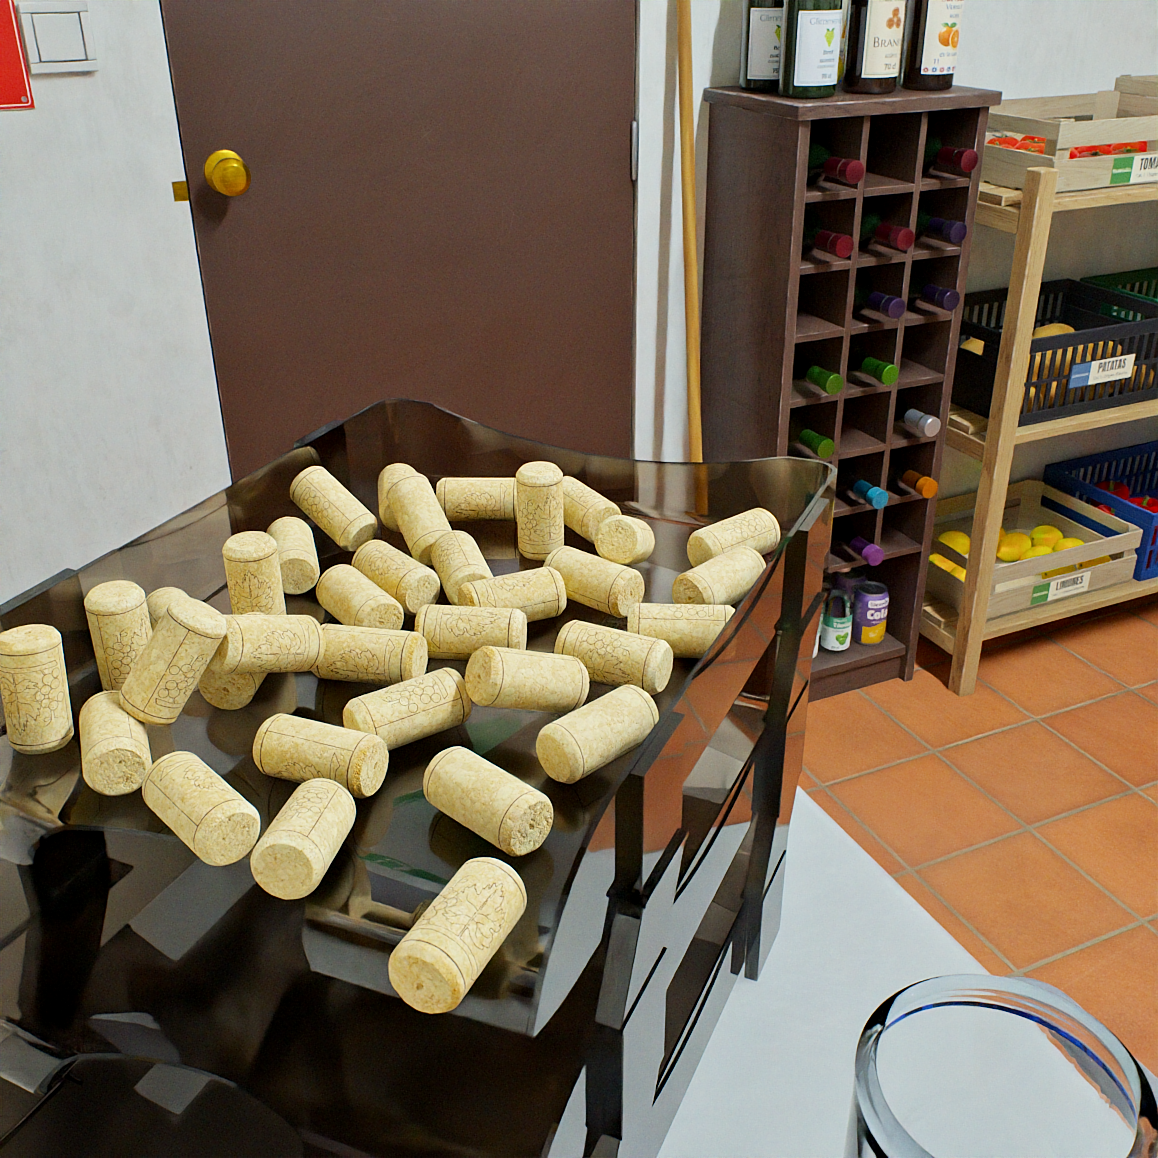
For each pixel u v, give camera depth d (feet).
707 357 7.222
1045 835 6.599
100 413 5.990
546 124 6.368
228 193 5.673
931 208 6.845
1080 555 7.907
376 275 6.319
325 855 1.222
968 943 5.895
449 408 6.803
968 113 6.445
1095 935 5.936
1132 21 7.642
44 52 5.234
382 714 1.450
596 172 6.594
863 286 6.680
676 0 6.278
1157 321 7.321
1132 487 9.485
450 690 1.494
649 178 6.703
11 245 5.523
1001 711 7.660
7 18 5.154
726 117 6.528
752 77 6.331
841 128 6.283
